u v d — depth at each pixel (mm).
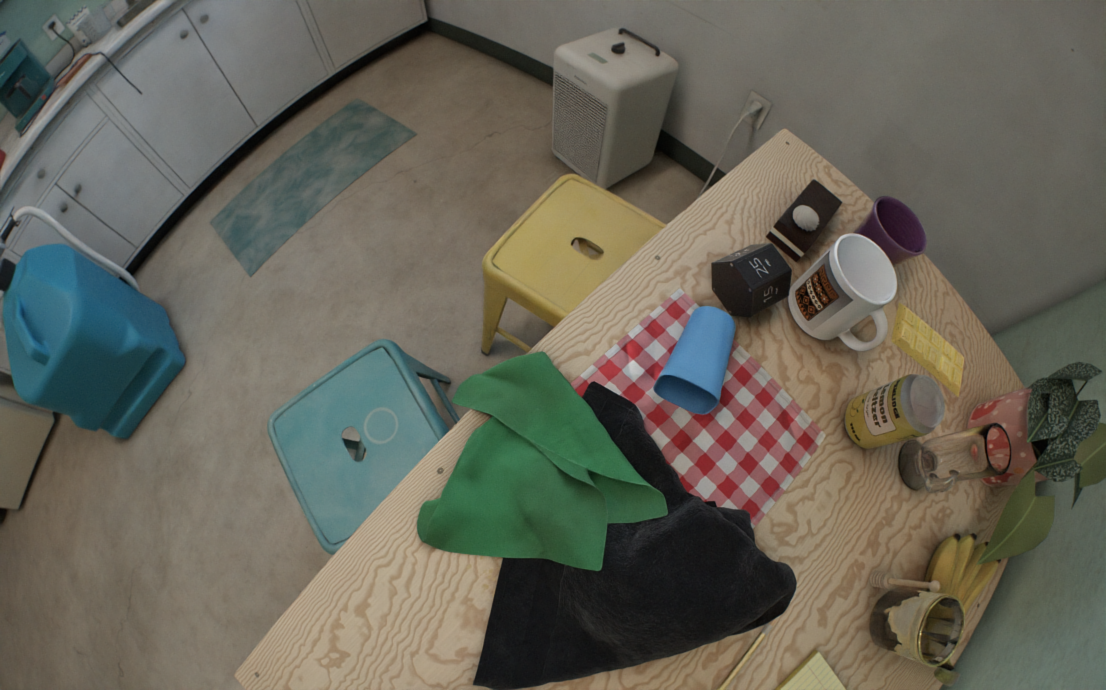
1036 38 247
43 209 648
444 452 458
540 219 832
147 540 1111
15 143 405
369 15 1194
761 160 543
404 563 438
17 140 407
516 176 1364
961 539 425
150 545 1109
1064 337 574
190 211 1323
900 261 449
